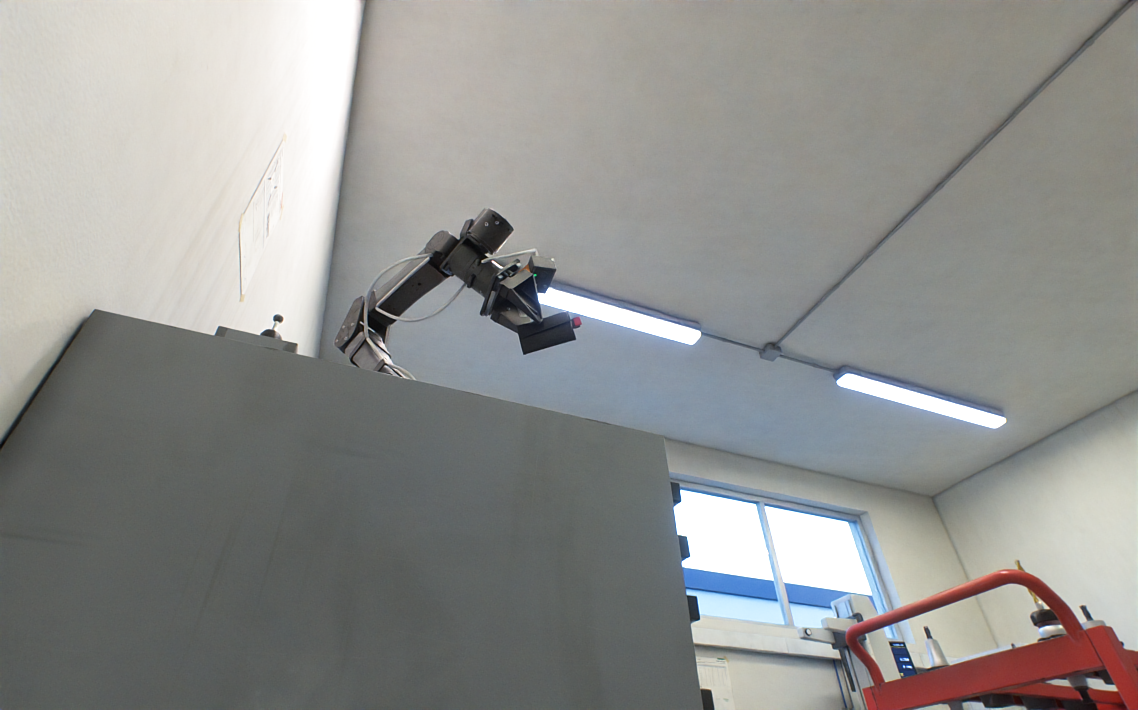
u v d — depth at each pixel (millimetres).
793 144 2314
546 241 2674
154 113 645
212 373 611
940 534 4434
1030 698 1420
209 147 835
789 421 3820
